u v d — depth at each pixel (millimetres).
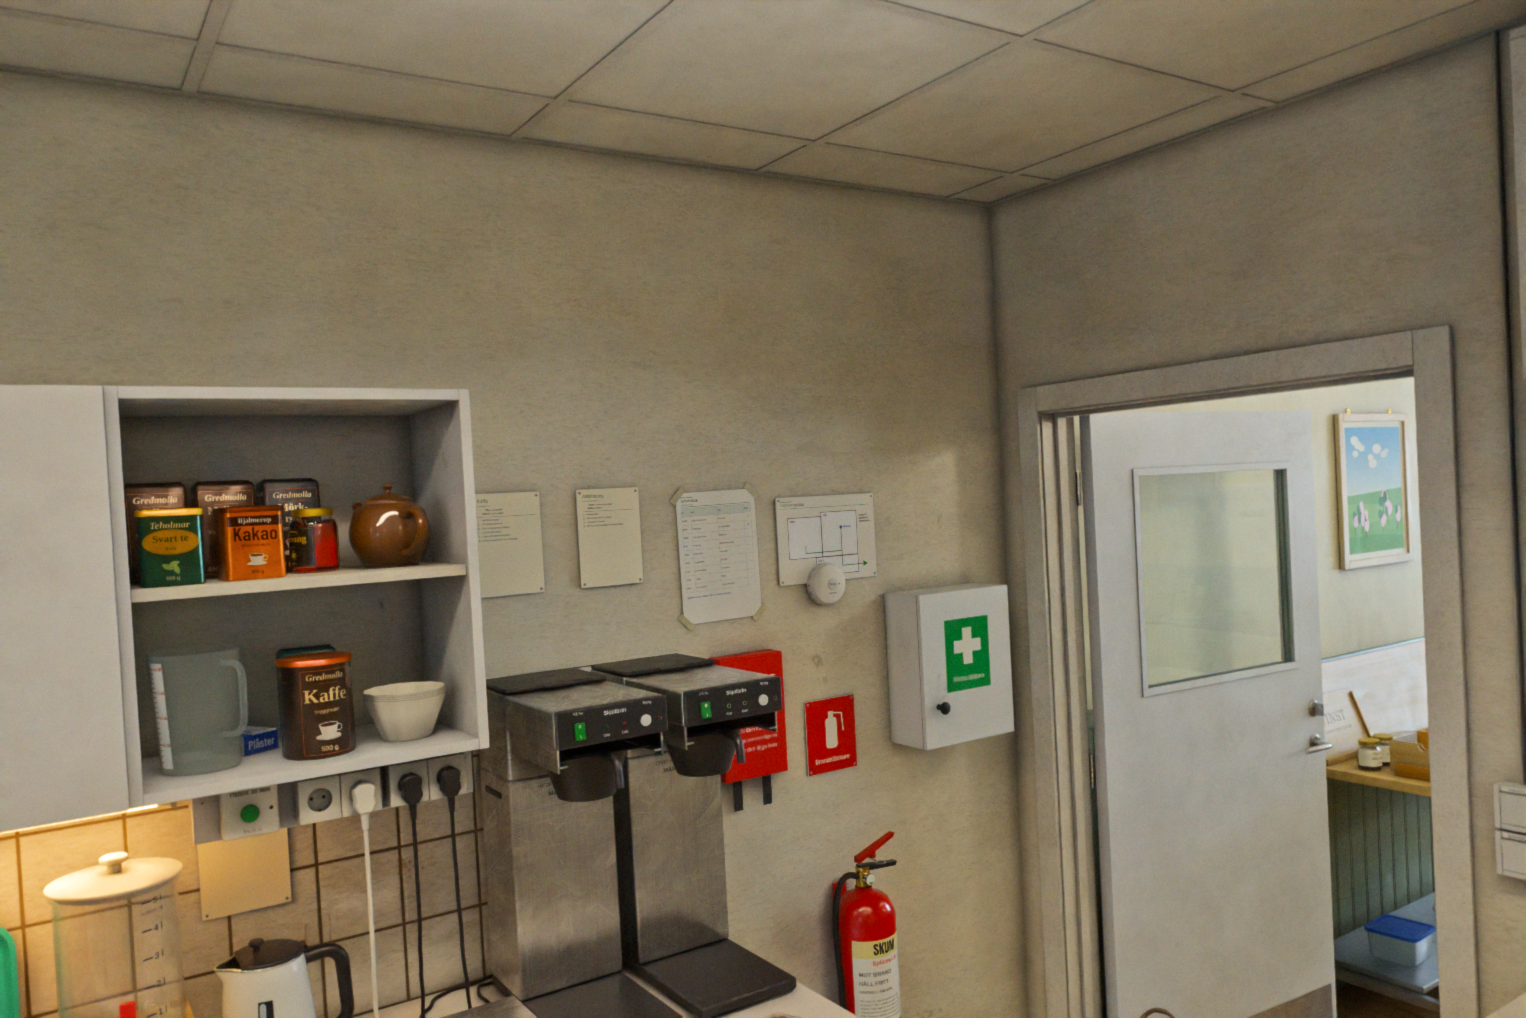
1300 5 1839
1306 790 3384
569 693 2023
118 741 1606
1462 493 2082
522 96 2051
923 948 2880
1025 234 2941
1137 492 3033
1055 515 2949
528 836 2065
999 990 3027
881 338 2829
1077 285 2807
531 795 2069
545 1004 2041
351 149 2119
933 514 2918
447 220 2219
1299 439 3382
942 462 2937
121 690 1625
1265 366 2381
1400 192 2145
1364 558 4045
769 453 2636
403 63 1882
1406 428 4198
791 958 2652
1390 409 4171
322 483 2067
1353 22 1921
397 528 1927
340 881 2089
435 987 2184
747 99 2137
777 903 2632
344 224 2110
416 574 1874
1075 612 2987
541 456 2322
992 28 1863
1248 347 2427
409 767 1897
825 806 2713
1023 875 3074
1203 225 2502
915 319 2892
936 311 2933
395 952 2143
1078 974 2976
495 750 2094
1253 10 1849
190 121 1968
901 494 2858
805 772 2682
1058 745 2944
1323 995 3414
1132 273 2667
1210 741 3175
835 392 2746
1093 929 3010
